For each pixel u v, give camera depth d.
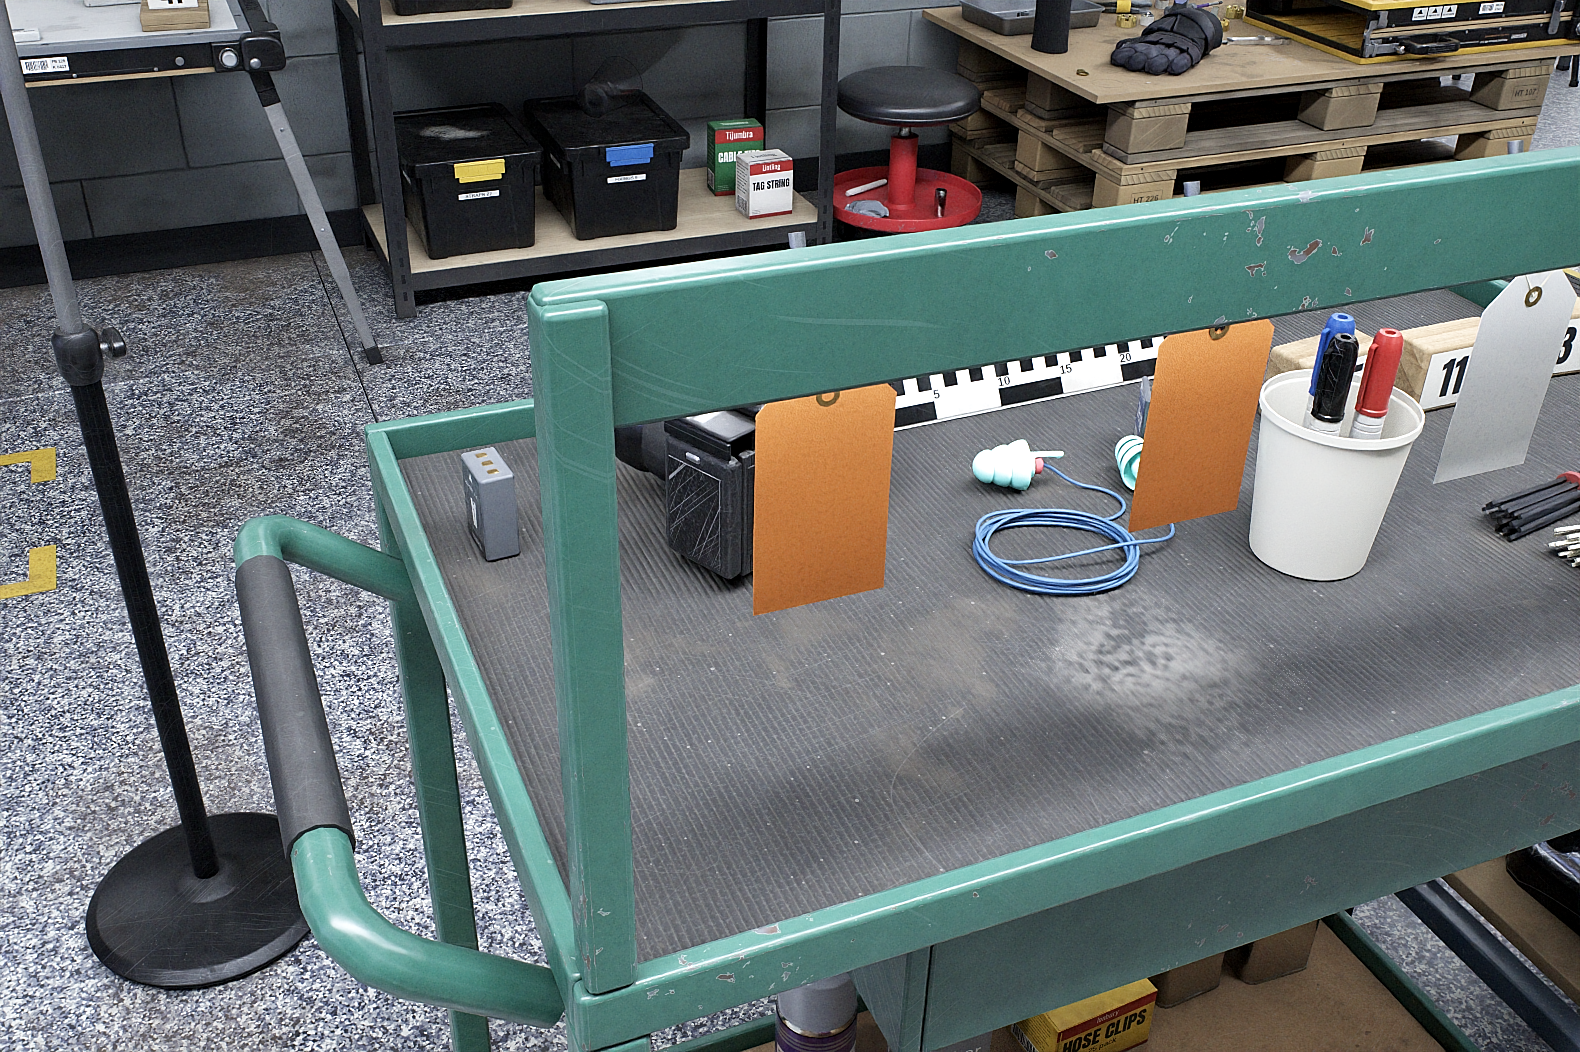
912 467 0.931
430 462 0.923
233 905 1.700
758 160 3.385
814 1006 1.172
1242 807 0.644
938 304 0.457
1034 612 0.800
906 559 0.841
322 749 0.666
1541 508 0.871
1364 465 0.782
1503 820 0.797
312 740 0.668
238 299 3.233
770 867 0.635
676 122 3.314
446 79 3.407
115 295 3.238
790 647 0.768
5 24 1.220
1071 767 0.694
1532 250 0.548
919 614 0.796
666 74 3.602
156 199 3.293
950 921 0.604
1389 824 0.754
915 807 0.668
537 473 0.914
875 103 3.302
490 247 3.222
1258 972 1.418
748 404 0.449
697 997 0.567
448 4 2.939
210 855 1.704
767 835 0.651
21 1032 1.587
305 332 3.097
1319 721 0.726
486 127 3.274
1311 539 0.815
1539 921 1.462
